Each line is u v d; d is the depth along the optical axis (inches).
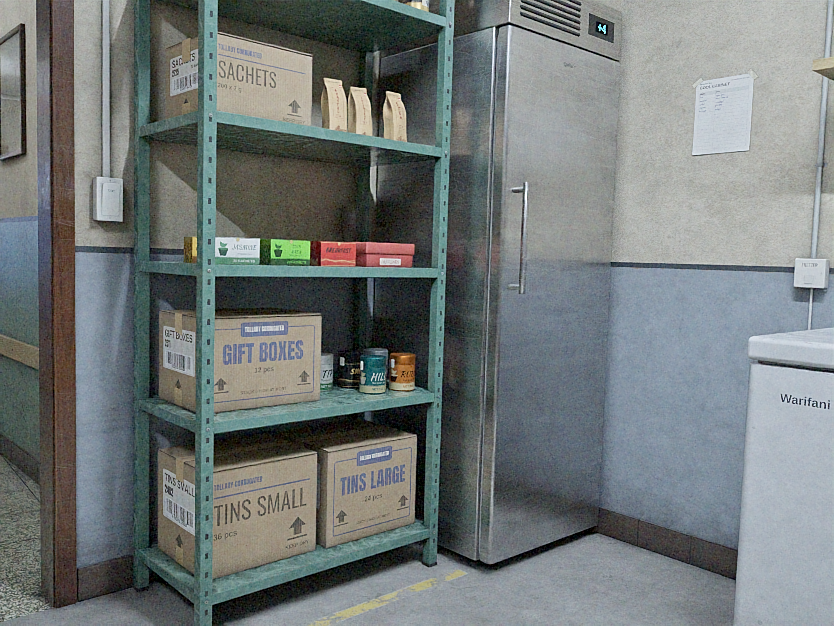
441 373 95.80
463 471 97.07
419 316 102.53
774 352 68.39
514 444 95.51
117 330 85.60
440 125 93.09
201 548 75.10
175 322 82.39
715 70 96.15
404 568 96.47
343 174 105.03
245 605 85.09
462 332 96.49
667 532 102.66
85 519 84.79
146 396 86.49
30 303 127.41
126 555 88.28
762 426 69.54
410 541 94.47
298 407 83.67
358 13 87.74
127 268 85.84
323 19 90.36
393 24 91.51
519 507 97.13
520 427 96.05
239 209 94.73
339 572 94.68
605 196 104.72
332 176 103.82
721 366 96.64
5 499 118.27
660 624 83.45
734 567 95.80
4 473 131.75
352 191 106.29
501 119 90.58
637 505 106.34
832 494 65.22
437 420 95.93
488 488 93.88
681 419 100.97
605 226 105.26
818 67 77.15
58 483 82.10
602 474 110.55
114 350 85.55
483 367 94.25
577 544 106.39
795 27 88.78
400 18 89.13
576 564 99.34
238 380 80.96
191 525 80.80
